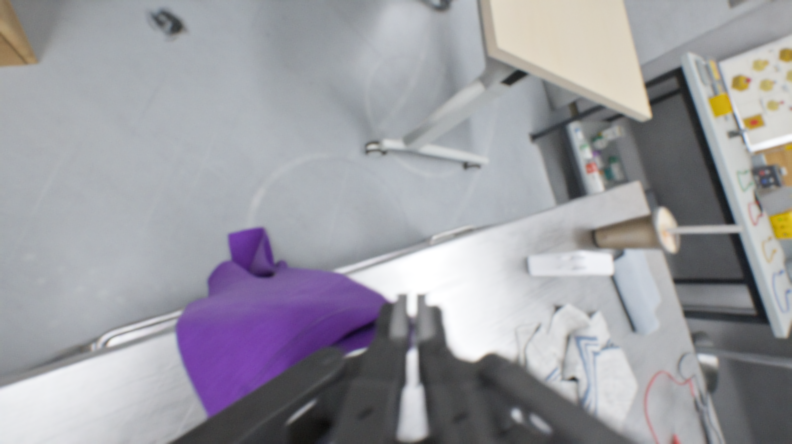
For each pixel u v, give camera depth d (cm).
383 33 145.4
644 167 198.0
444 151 131.7
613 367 46.2
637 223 48.3
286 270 56.3
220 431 7.1
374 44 141.2
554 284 46.0
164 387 21.2
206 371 18.4
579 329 43.9
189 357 19.5
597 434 6.8
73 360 19.7
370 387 7.7
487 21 63.7
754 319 125.5
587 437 6.8
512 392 8.1
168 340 21.8
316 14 128.1
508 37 63.9
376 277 31.1
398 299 13.2
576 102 224.5
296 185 109.6
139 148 88.1
